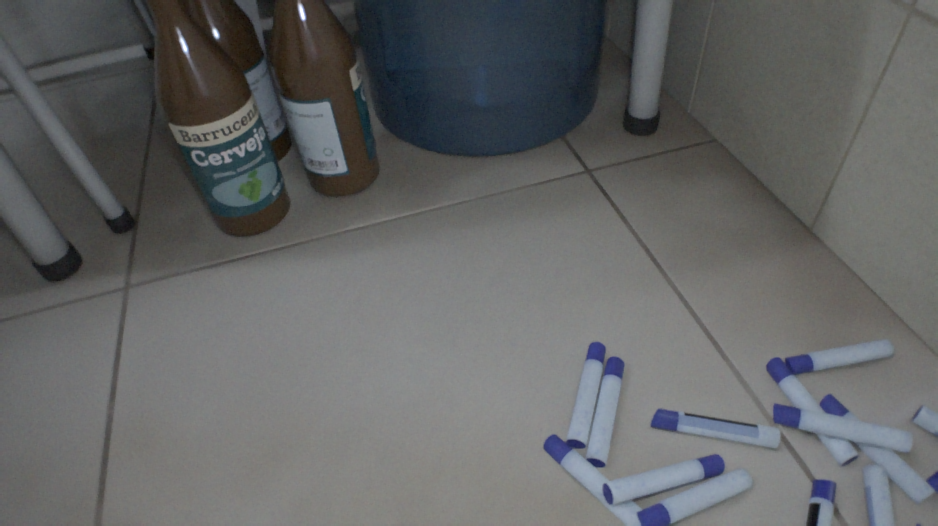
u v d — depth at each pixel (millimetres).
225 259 535
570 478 375
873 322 442
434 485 378
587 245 518
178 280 520
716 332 446
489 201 566
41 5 1028
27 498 386
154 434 415
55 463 403
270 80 588
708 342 440
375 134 658
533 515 361
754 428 376
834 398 386
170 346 469
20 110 760
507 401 417
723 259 496
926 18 359
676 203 548
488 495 371
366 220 559
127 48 865
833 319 446
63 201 613
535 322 463
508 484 375
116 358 465
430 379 433
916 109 382
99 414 429
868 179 437
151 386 444
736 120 570
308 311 486
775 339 437
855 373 413
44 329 490
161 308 498
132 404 433
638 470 376
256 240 550
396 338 461
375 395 427
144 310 498
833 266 483
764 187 556
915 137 389
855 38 414
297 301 494
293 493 380
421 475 383
